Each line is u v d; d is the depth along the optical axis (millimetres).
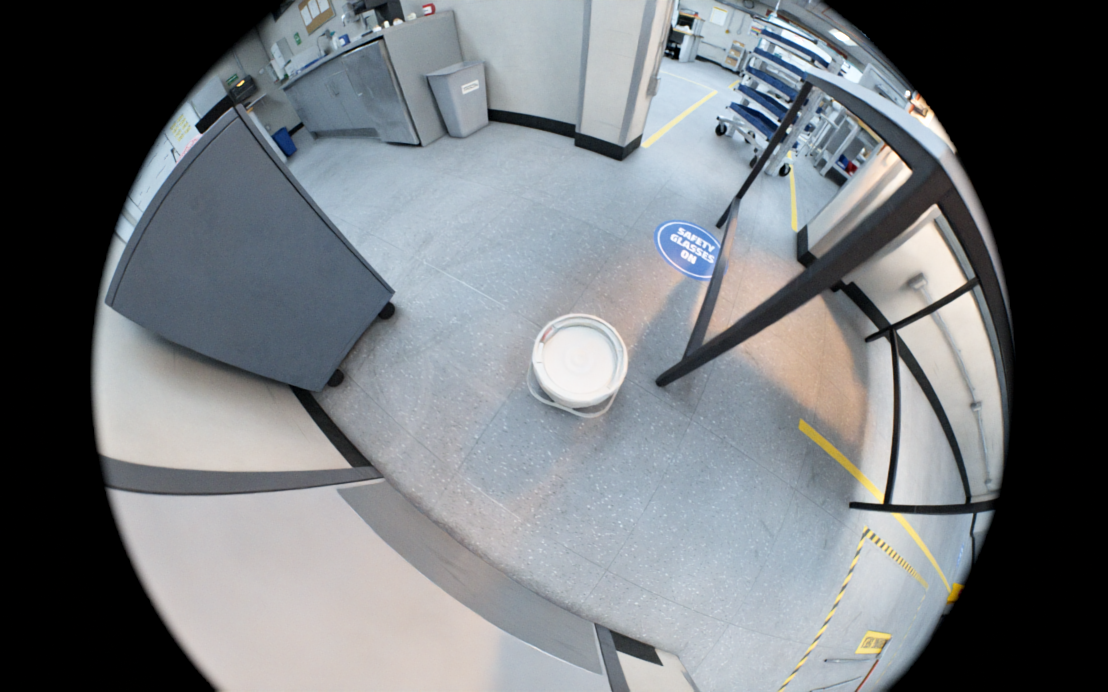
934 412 803
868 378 883
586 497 761
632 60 700
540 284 984
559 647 450
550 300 963
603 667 424
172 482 130
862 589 544
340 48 567
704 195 1206
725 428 822
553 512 747
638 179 1220
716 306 970
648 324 937
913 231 426
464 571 575
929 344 675
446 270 1009
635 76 772
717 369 887
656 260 1032
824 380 877
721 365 892
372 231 1105
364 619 262
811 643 501
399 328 929
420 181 1226
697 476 775
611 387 621
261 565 198
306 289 525
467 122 1299
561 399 623
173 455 159
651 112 1599
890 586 492
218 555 141
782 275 1046
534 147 1317
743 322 418
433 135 1361
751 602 621
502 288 979
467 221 1099
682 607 639
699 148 1410
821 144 1553
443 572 519
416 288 984
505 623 458
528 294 970
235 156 180
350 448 760
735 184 1278
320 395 845
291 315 517
